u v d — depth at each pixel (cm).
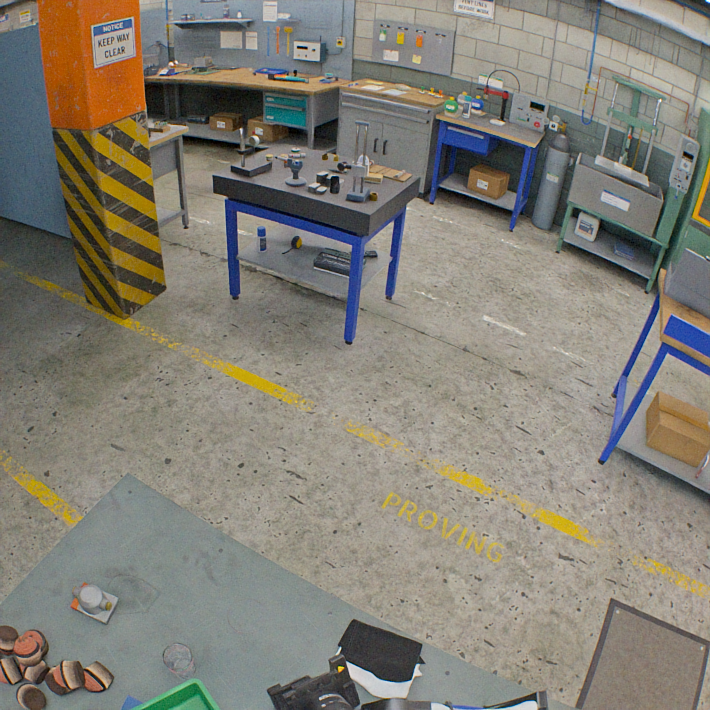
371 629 110.8
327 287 294.4
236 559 124.4
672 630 181.4
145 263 317.6
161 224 380.6
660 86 298.2
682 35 252.1
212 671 104.6
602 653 179.3
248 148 270.8
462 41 377.4
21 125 329.8
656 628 183.5
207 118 561.3
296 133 537.8
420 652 106.3
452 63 397.9
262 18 454.4
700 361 181.7
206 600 116.6
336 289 293.2
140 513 132.3
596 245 391.0
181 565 122.6
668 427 222.0
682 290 201.4
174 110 598.0
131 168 270.8
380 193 262.7
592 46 308.6
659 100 299.9
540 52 345.1
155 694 99.9
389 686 100.8
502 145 426.7
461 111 405.8
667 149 331.1
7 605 110.9
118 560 122.5
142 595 116.5
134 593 116.7
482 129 375.6
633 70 304.7
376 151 445.8
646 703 159.5
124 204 279.7
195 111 583.9
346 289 293.4
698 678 161.8
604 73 323.5
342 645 108.8
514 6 327.0
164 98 584.0
